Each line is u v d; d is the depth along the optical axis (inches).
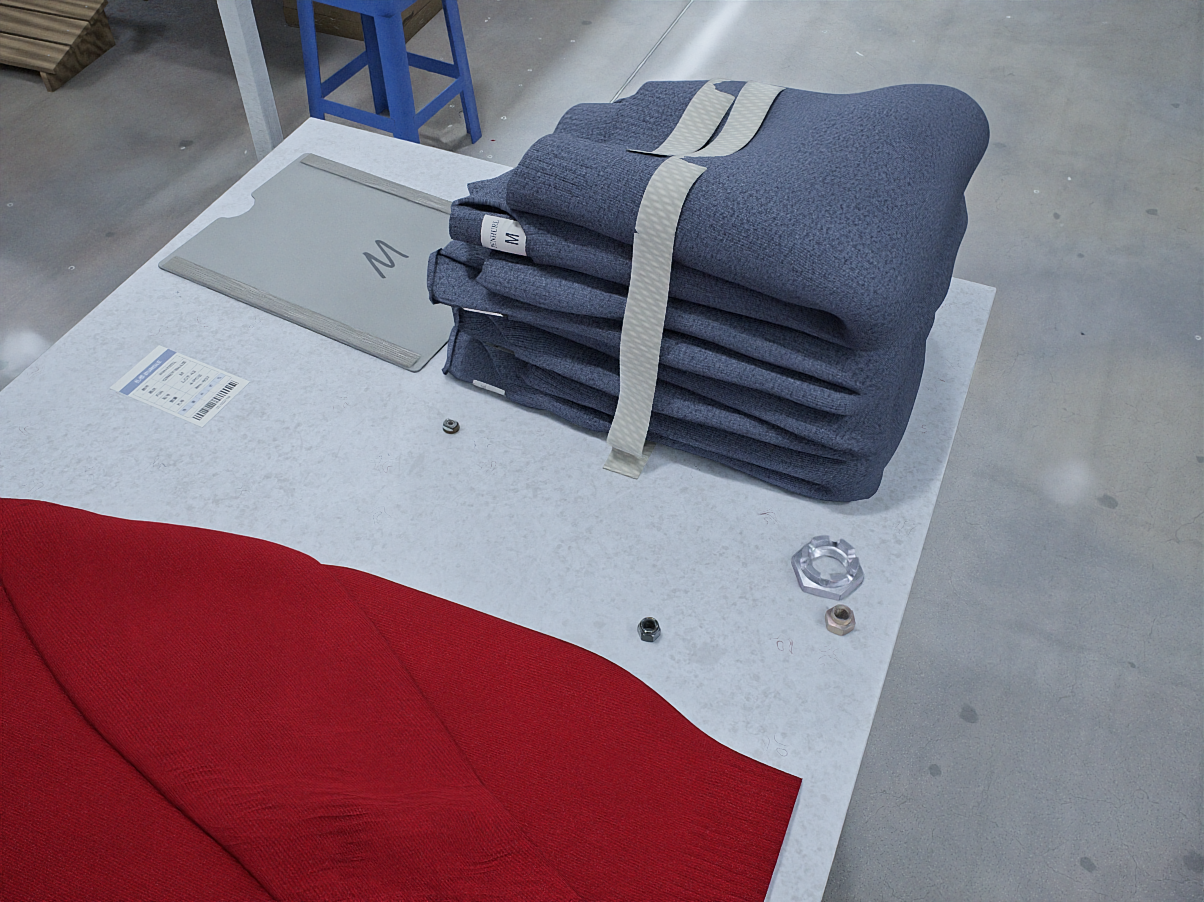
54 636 29.54
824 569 31.98
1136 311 91.11
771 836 26.20
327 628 29.66
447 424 35.45
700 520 33.18
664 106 33.96
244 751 27.18
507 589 31.46
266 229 42.61
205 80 115.34
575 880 25.53
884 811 62.00
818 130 30.45
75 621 29.80
